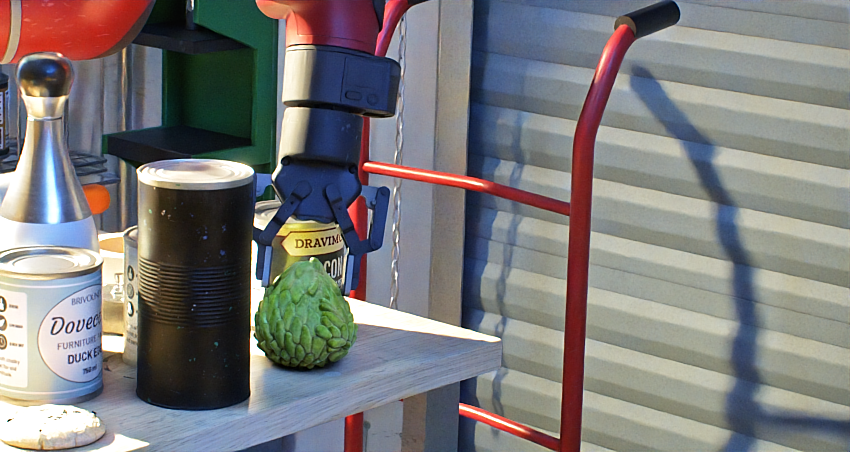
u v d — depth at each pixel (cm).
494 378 303.3
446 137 299.6
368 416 330.6
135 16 250.2
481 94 298.7
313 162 198.4
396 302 298.7
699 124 274.8
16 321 183.6
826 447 268.3
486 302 302.3
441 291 304.5
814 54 262.5
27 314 183.2
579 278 248.3
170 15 341.9
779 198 268.4
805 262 267.3
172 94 345.1
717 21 271.4
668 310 281.8
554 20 288.2
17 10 242.9
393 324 213.9
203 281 182.9
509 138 296.1
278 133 334.7
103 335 206.8
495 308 301.6
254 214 197.6
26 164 194.3
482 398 305.3
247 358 188.1
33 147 194.1
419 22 311.9
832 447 267.6
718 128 273.0
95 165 355.8
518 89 293.8
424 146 314.8
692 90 275.4
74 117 367.4
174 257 182.4
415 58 313.4
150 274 184.1
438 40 298.0
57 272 182.8
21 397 185.0
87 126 365.4
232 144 332.6
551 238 293.8
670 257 281.3
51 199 193.6
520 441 301.6
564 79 288.4
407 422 210.3
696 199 277.6
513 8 293.0
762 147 269.4
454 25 295.7
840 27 259.8
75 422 176.6
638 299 285.0
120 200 354.2
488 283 301.3
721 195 274.5
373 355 203.2
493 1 295.3
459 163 298.7
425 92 313.1
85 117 365.4
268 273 197.5
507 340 300.5
